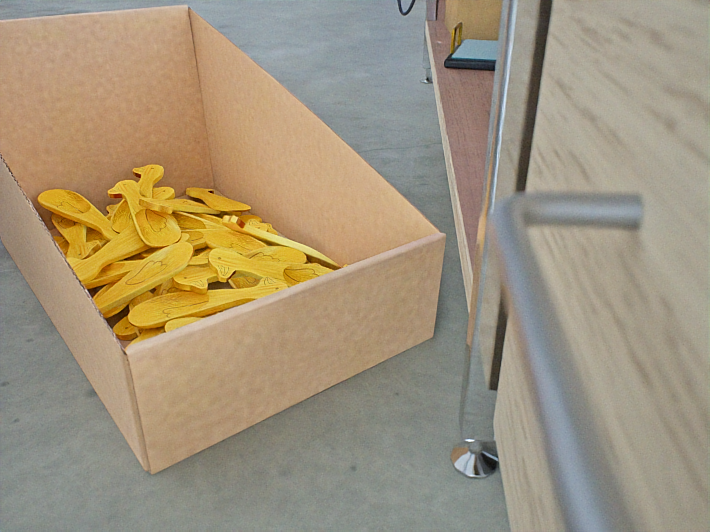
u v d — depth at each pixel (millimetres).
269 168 738
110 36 724
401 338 551
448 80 888
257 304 436
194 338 414
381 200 588
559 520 237
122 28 728
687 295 141
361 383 525
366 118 1179
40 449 462
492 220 161
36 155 726
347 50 1730
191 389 430
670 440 147
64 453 459
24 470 445
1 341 576
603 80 203
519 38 299
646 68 169
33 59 687
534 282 130
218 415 455
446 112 751
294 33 1959
